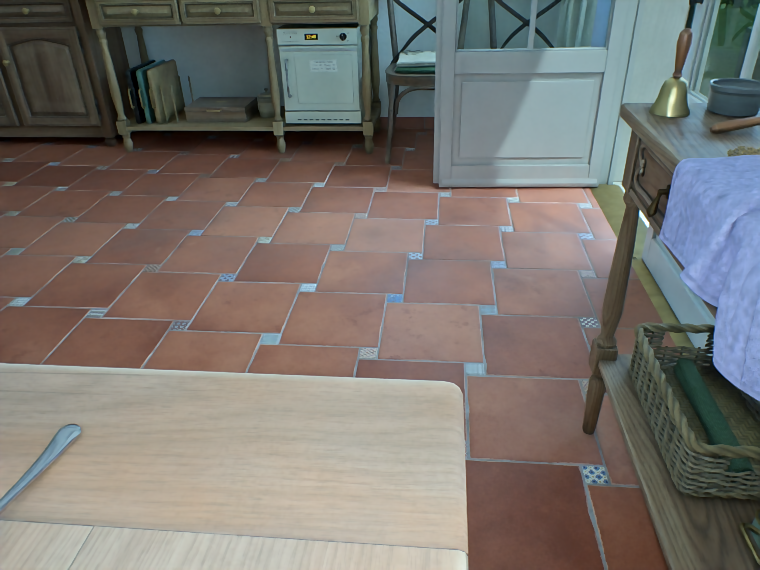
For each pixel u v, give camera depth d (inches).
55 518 15.17
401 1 135.99
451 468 16.27
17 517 15.23
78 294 84.17
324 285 84.66
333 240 96.97
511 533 49.26
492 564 46.91
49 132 142.85
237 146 141.47
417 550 14.14
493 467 55.33
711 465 38.75
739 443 44.04
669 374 50.97
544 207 106.34
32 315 79.74
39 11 128.56
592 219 101.55
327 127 131.87
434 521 14.82
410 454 16.74
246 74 147.44
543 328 74.29
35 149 143.31
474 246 93.93
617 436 58.32
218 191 116.81
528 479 54.03
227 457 16.81
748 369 24.10
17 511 15.39
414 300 80.65
